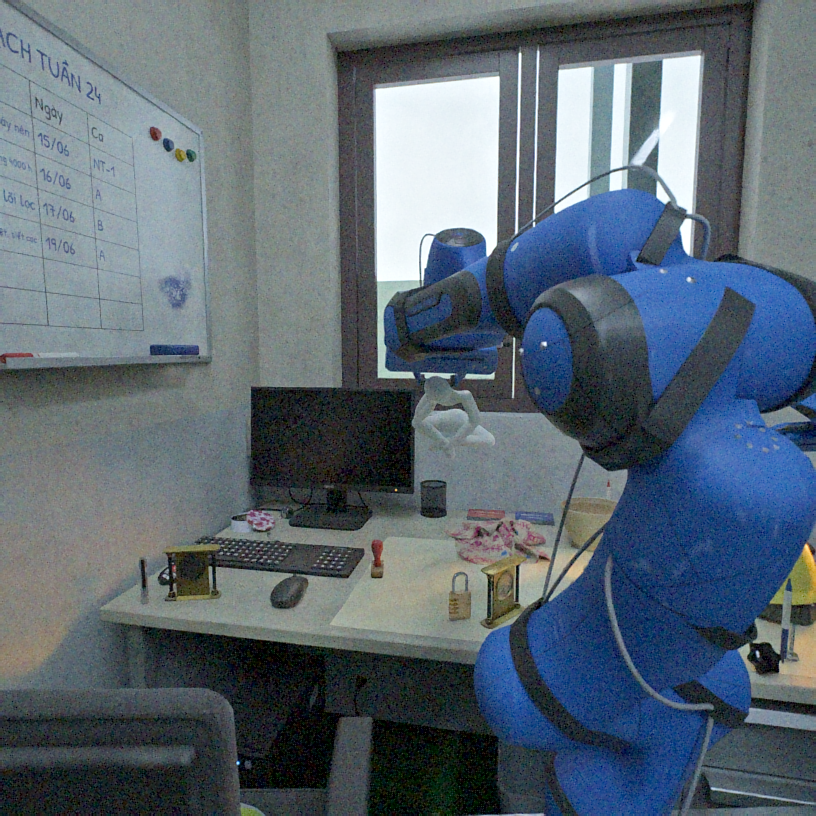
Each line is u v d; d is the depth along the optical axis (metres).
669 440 0.296
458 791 1.457
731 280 0.325
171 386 1.250
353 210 1.679
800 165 1.337
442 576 1.135
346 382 1.745
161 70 1.193
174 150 1.226
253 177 1.627
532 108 1.542
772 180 1.353
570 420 0.323
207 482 1.409
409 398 1.438
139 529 1.150
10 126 0.824
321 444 1.493
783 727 0.820
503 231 1.600
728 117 1.444
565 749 0.441
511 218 1.592
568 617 0.425
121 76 1.050
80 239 0.963
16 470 0.859
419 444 1.615
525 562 1.206
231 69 1.488
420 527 1.451
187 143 1.274
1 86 0.809
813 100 1.317
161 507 1.222
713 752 0.845
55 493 0.934
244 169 1.571
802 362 0.325
